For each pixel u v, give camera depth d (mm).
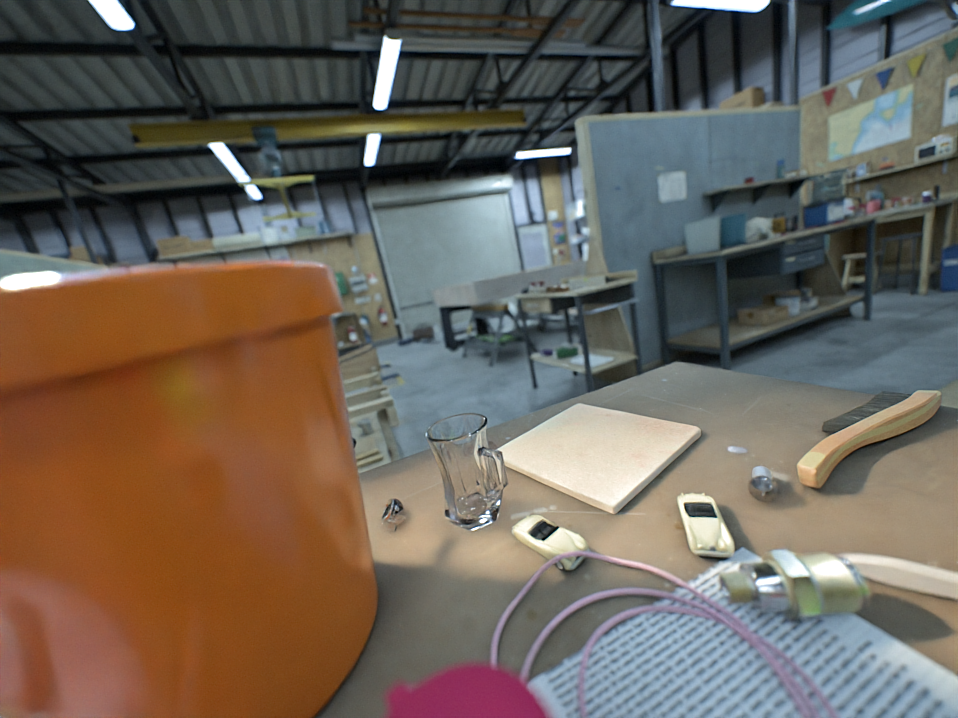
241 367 177
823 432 419
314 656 223
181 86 3605
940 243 3830
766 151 3308
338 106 5323
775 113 3281
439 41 3633
